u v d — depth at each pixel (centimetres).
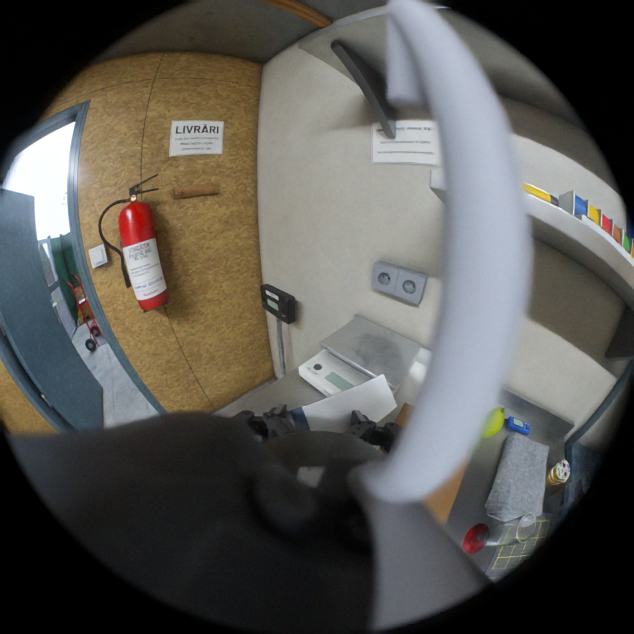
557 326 18.8
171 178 54.2
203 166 61.6
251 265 103.6
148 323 70.0
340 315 76.4
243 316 112.3
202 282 85.9
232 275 97.2
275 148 66.4
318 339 92.7
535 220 9.7
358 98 33.7
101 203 35.2
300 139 55.9
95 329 164.6
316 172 58.5
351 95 34.2
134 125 27.6
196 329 91.6
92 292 44.2
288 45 27.5
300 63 33.7
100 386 99.9
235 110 54.4
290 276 91.3
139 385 71.4
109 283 50.1
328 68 30.6
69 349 66.3
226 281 95.8
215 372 109.8
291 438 6.4
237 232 89.5
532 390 25.7
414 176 37.5
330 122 44.7
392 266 50.5
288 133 58.0
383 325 62.9
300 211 71.5
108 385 109.9
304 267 81.9
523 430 21.8
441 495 18.7
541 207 8.0
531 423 22.8
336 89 35.4
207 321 95.3
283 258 90.4
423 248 44.3
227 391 122.5
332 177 55.1
